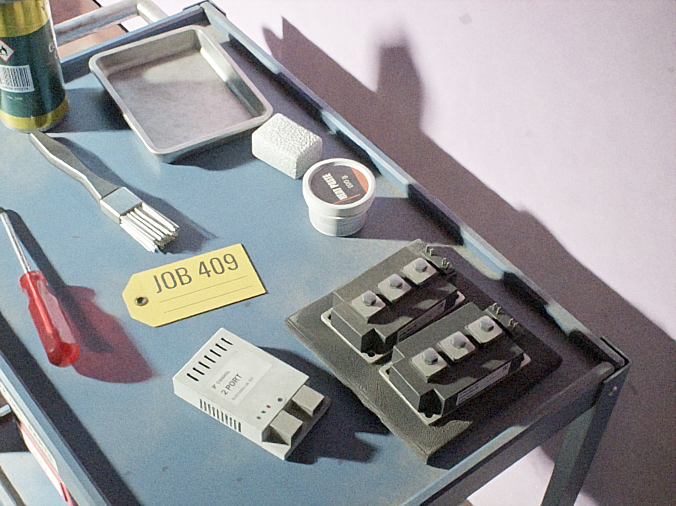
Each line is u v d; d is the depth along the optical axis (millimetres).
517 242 1032
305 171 997
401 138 1114
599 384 844
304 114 1057
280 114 1012
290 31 1199
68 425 805
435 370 803
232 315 883
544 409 817
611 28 811
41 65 972
